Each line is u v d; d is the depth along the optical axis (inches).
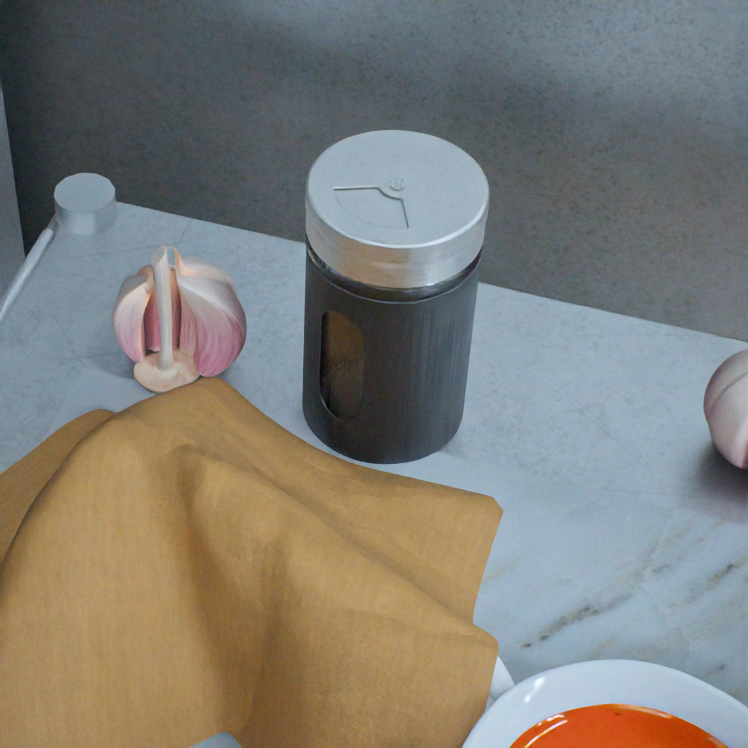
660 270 31.67
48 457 25.62
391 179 24.25
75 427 25.80
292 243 29.54
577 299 32.69
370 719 21.20
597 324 28.50
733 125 29.14
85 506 22.42
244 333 26.81
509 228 31.98
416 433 25.90
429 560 24.38
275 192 32.95
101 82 32.28
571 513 25.80
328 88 30.93
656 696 21.09
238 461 23.33
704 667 24.07
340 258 23.80
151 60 31.60
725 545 25.49
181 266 26.23
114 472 22.71
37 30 31.86
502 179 31.25
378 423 25.64
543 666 23.99
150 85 32.01
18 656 21.78
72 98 32.74
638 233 31.24
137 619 22.48
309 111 31.40
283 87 31.19
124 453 22.78
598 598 24.79
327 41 30.25
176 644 22.75
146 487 22.77
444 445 26.54
